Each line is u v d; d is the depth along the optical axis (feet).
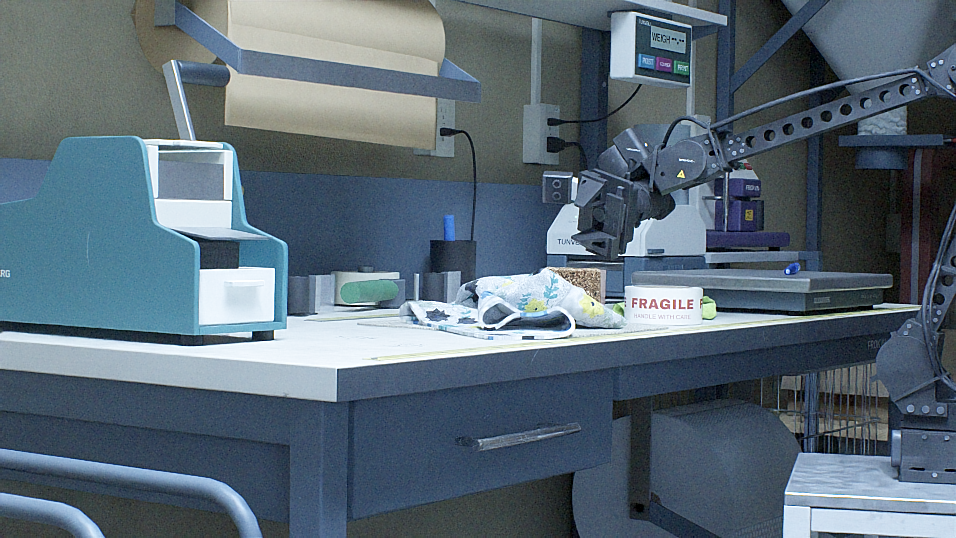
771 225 13.493
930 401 7.000
